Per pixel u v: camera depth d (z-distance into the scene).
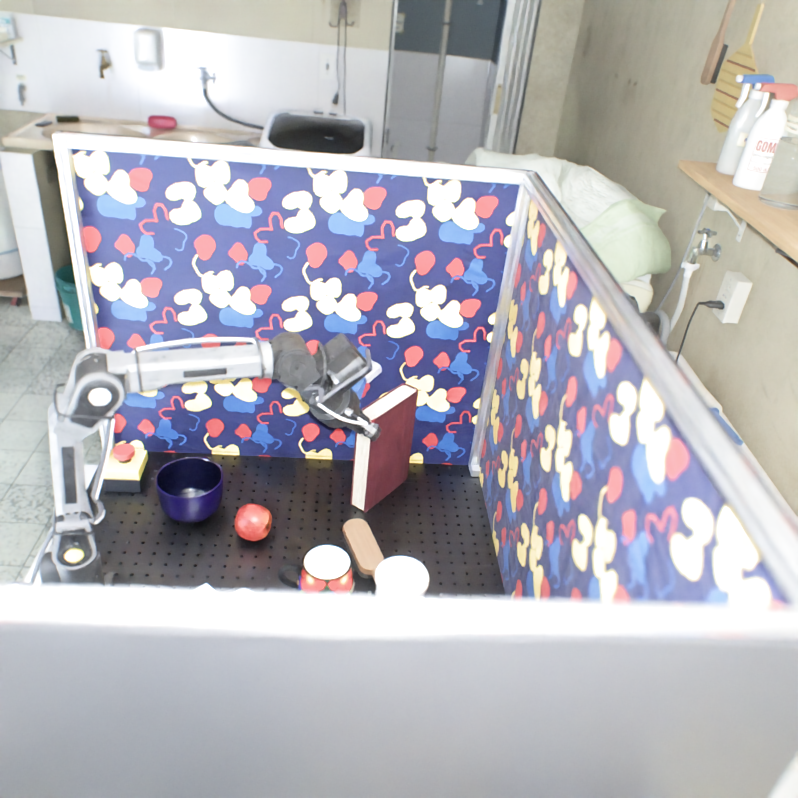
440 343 1.411
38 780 0.451
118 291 1.318
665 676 0.425
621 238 2.115
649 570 0.715
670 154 2.396
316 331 1.383
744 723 0.456
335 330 1.384
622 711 0.442
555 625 0.407
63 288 3.489
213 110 3.730
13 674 0.395
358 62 3.623
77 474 1.044
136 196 1.226
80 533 1.078
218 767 0.453
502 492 1.337
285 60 3.611
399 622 0.399
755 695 0.440
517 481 1.234
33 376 3.238
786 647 0.416
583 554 0.900
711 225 2.083
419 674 0.413
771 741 0.468
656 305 2.430
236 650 0.393
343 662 0.403
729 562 0.575
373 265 1.316
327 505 1.427
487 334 1.405
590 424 0.900
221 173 1.212
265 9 3.488
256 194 1.235
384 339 1.400
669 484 0.683
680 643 0.409
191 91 3.678
